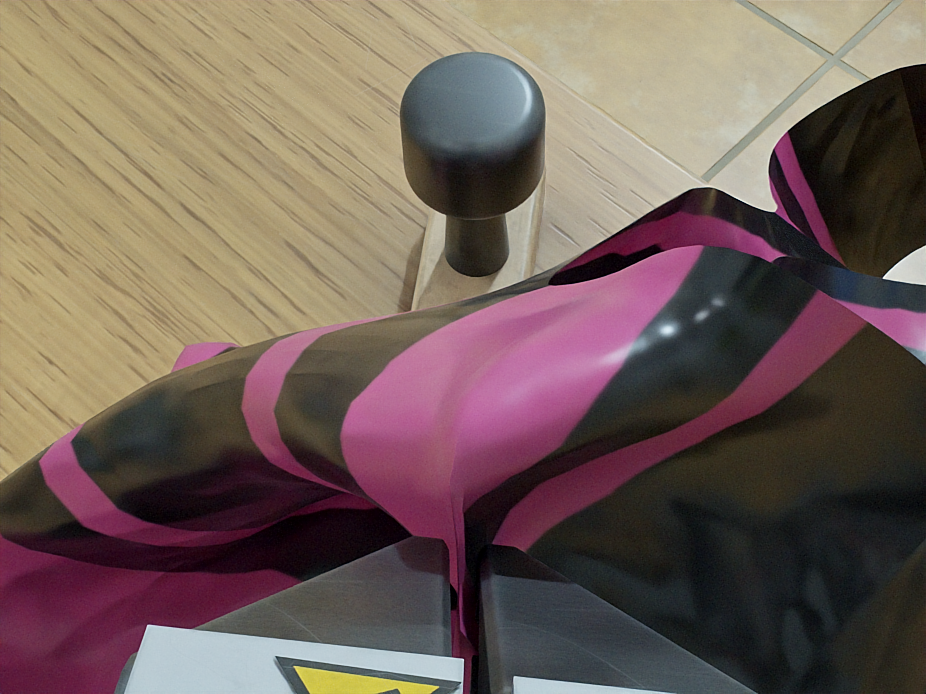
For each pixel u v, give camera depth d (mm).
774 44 1402
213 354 342
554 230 382
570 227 383
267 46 414
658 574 203
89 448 241
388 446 184
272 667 115
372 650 118
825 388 184
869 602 205
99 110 405
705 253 174
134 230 386
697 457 192
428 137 312
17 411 362
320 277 378
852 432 193
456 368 187
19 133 402
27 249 384
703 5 1427
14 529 256
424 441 177
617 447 182
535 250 367
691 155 1345
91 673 282
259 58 412
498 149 311
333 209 387
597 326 174
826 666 207
